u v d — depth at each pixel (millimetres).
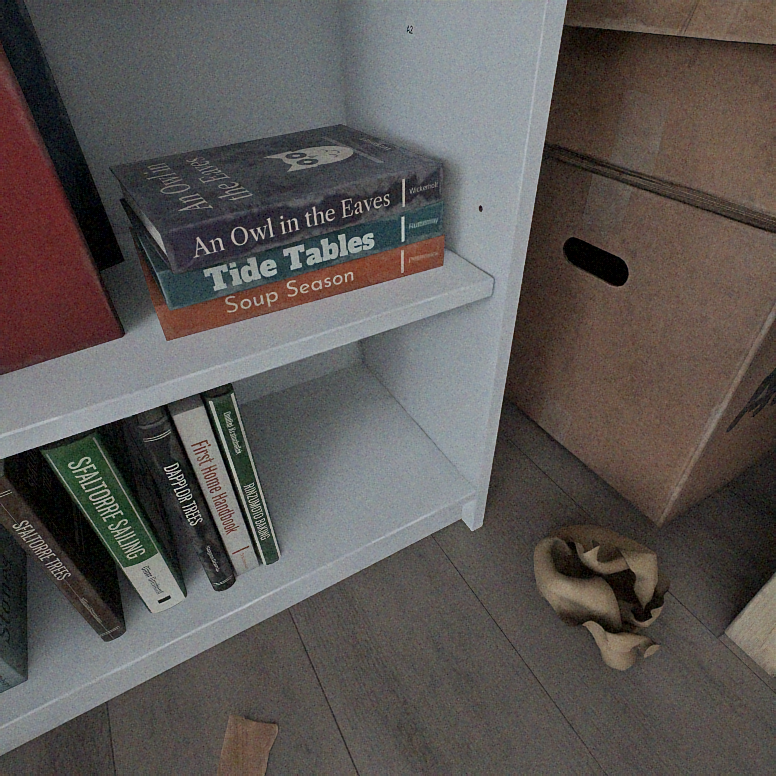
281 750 441
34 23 382
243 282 336
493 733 446
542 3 282
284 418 652
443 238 400
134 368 322
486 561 573
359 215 348
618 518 612
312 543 510
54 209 289
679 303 475
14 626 430
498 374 452
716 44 377
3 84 250
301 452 606
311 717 460
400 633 515
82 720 463
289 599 528
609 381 584
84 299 323
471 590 548
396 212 363
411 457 595
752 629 474
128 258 445
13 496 322
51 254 300
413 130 433
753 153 379
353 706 466
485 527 608
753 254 405
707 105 395
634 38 427
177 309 334
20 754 444
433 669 488
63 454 326
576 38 474
